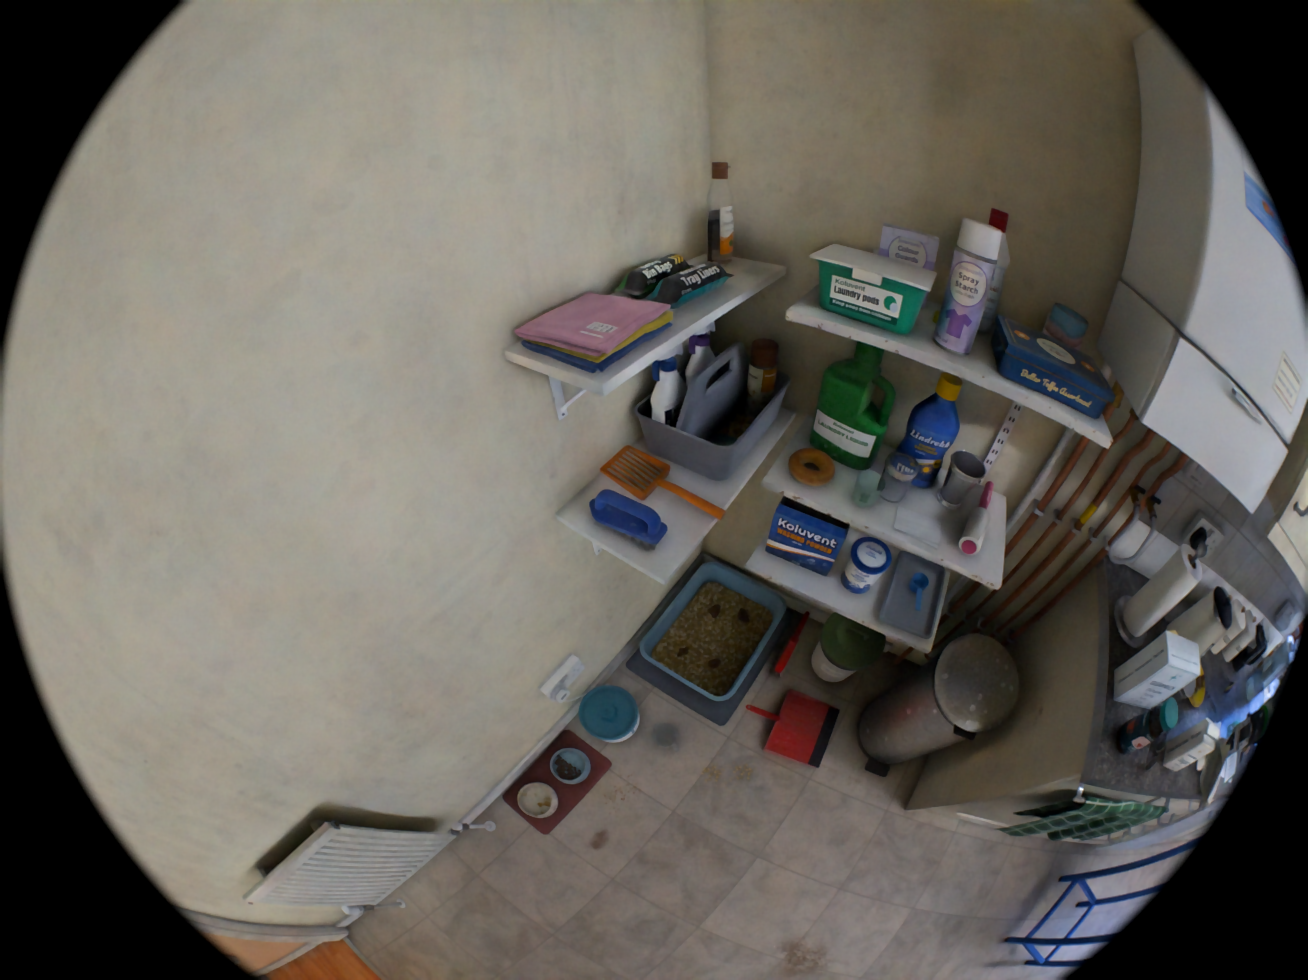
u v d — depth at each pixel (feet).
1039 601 2.689
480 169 1.317
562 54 1.244
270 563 1.139
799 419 3.462
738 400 3.333
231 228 0.643
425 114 0.996
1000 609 2.916
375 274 1.187
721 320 3.339
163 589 0.674
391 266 1.227
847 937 1.786
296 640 1.290
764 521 4.540
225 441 0.884
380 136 0.916
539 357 1.748
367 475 1.469
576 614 3.427
